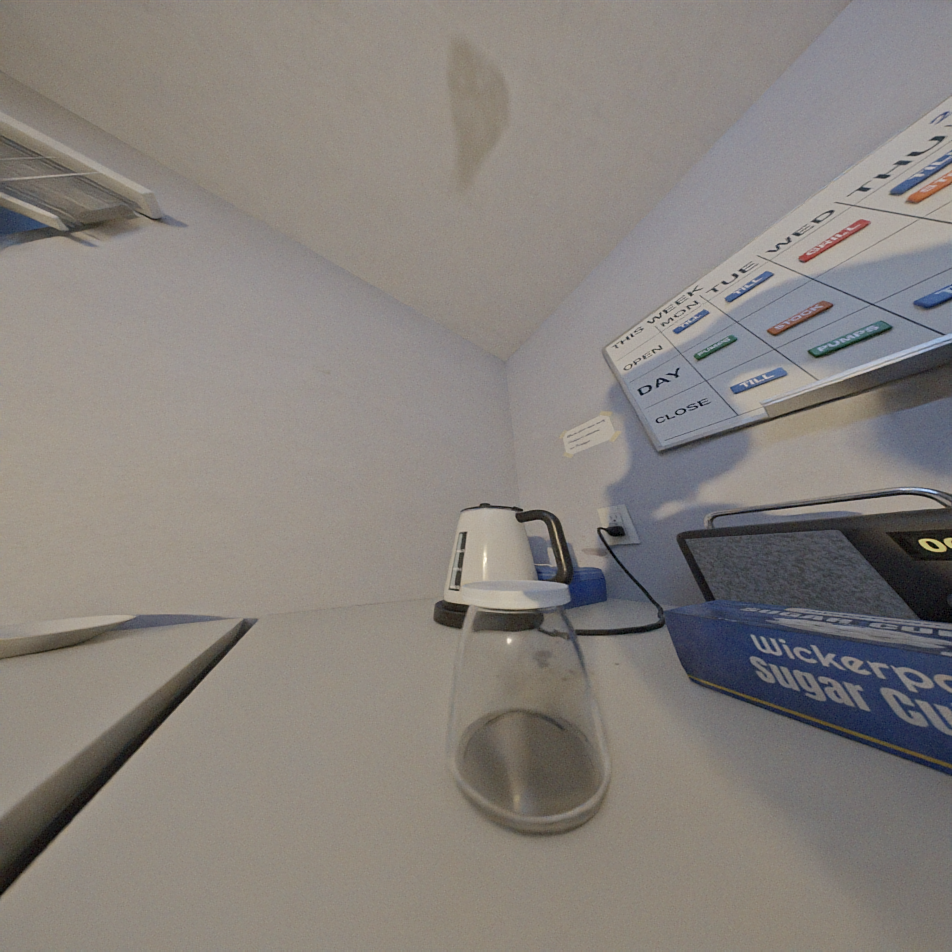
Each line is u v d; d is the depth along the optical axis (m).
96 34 0.508
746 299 0.455
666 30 0.509
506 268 0.923
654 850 0.066
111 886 0.060
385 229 0.812
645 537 0.474
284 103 0.587
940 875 0.060
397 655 0.203
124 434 0.375
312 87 0.567
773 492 0.354
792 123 0.502
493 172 0.694
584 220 0.794
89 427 0.358
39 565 0.283
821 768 0.091
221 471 0.420
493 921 0.053
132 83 0.561
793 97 0.518
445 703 0.135
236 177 0.699
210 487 0.401
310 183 0.711
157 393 0.422
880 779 0.087
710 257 0.554
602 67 0.547
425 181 0.710
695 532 0.325
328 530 0.467
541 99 0.585
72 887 0.060
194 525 0.370
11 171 0.429
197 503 0.383
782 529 0.259
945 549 0.185
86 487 0.330
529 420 0.954
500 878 0.061
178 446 0.404
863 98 0.418
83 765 0.107
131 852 0.067
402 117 0.607
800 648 0.122
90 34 0.508
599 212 0.776
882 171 0.362
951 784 0.084
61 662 0.195
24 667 0.186
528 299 1.034
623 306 0.733
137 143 0.641
